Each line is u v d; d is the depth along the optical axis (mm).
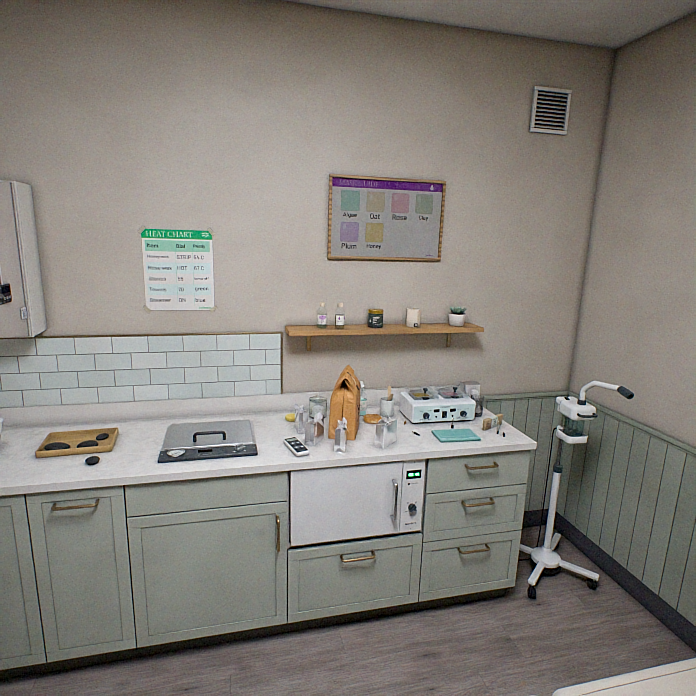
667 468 2223
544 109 2435
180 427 2169
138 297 2180
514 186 2495
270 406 2427
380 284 2440
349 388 2095
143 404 2275
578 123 2502
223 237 2210
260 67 2091
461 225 2473
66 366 2165
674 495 2191
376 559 2110
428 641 2135
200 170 2125
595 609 2351
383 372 2552
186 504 1845
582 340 2742
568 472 2872
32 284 1969
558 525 2977
